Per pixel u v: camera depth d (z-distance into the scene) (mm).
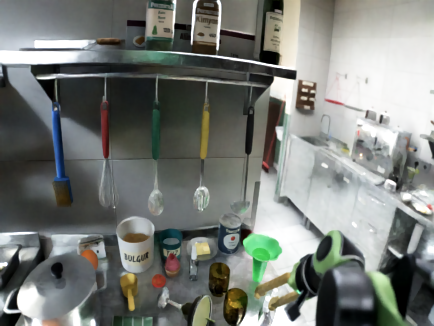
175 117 925
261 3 909
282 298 531
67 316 493
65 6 678
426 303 1613
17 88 688
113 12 744
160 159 950
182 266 917
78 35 722
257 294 559
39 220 832
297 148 3085
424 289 1745
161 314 705
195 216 1072
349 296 253
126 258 821
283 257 2434
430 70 1766
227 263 963
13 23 634
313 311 1808
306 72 3078
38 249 821
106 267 835
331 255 349
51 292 513
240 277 899
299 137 3173
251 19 915
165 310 722
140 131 894
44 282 532
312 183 2784
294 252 2515
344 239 355
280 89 4492
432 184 1776
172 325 676
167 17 617
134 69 825
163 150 944
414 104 1934
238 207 867
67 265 606
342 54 2888
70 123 792
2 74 653
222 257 993
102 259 867
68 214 873
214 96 954
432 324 1449
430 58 1760
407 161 2028
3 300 607
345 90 2887
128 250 807
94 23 731
